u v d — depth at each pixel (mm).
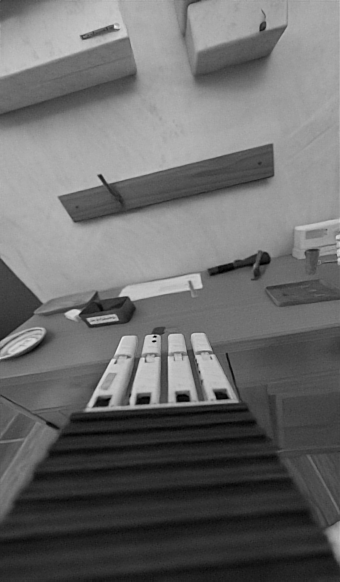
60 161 416
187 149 412
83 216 466
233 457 59
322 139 408
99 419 77
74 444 64
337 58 343
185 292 455
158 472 56
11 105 353
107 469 57
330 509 557
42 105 367
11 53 278
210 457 59
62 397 376
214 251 550
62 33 269
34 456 867
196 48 294
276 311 312
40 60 282
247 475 53
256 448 61
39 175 430
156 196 445
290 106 377
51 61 284
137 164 425
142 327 352
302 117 387
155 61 339
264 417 454
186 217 494
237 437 66
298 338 268
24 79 303
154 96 364
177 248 540
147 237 519
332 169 439
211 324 316
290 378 358
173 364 129
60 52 278
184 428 71
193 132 396
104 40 273
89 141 398
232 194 466
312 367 339
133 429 71
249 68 347
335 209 488
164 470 56
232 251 551
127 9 306
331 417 468
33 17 260
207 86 358
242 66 345
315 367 340
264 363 328
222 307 358
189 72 348
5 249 529
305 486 609
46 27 265
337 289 317
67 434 69
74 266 561
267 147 398
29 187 442
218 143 408
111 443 64
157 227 506
